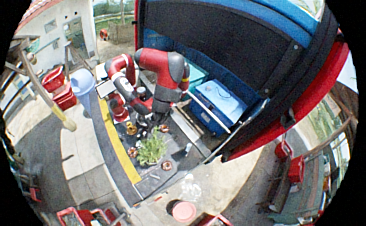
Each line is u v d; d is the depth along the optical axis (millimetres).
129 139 1018
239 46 507
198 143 1128
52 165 817
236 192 1308
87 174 1090
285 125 336
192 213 919
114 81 558
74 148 1271
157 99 389
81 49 4044
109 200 949
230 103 1072
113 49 4027
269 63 406
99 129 1020
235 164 1680
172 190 1290
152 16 982
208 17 549
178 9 683
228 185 1403
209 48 681
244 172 1572
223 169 1603
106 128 1032
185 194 1269
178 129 1205
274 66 389
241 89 1232
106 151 891
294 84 287
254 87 539
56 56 1970
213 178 1484
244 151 680
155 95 378
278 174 1487
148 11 991
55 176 725
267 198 1031
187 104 1478
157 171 867
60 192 587
